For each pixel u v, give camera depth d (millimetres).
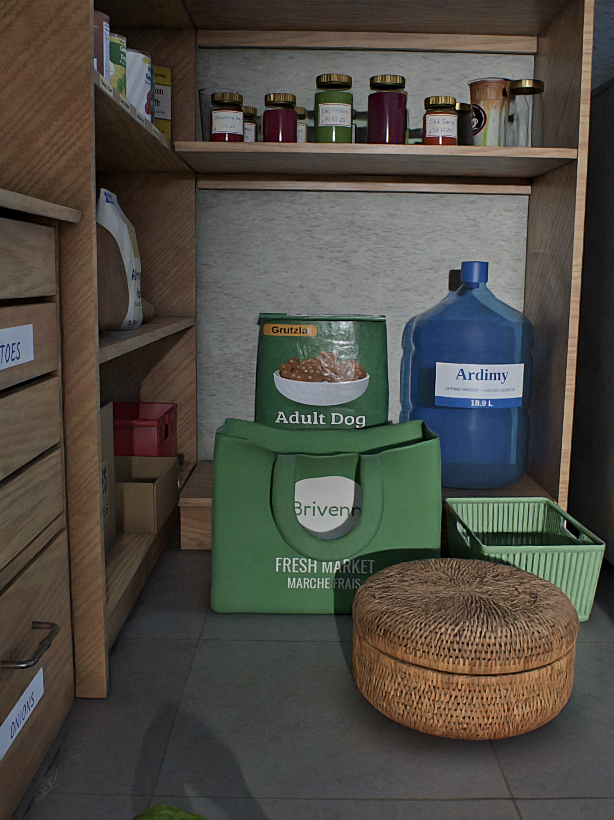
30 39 964
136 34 1828
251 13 1714
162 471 1622
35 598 910
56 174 989
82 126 981
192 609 1400
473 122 1686
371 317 1753
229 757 965
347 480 1374
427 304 1958
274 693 1119
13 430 849
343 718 1057
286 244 1936
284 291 1953
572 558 1333
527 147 1557
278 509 1261
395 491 1372
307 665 1203
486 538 1618
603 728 1034
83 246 1003
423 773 938
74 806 865
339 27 1805
